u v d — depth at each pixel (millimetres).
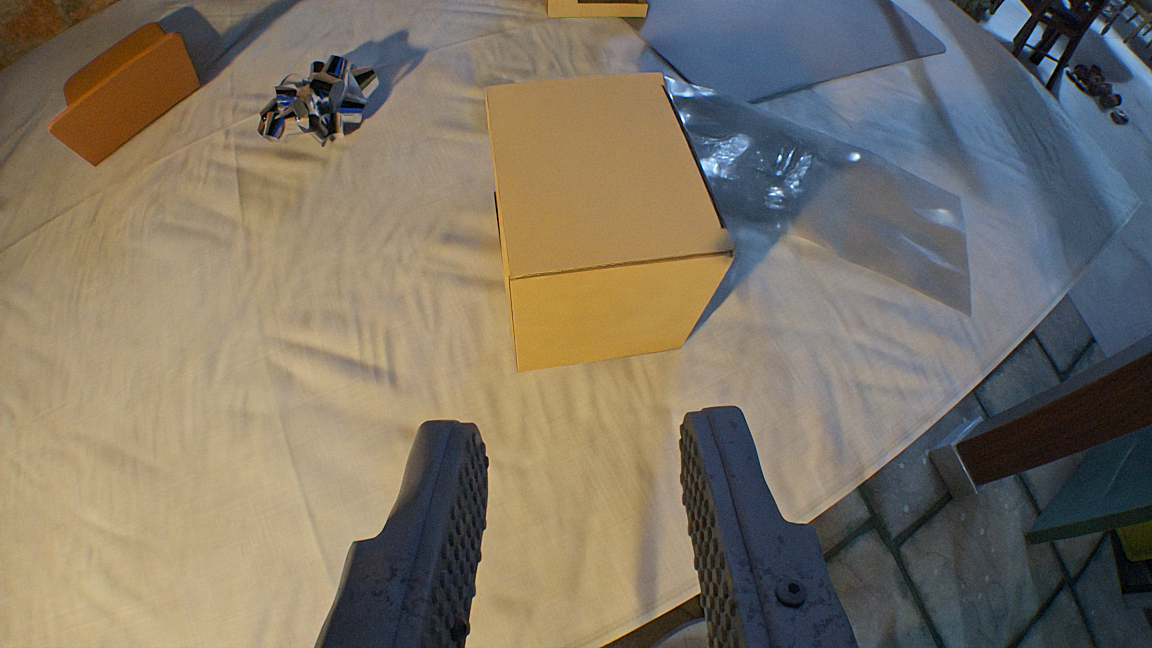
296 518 243
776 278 324
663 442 274
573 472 265
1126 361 574
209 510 239
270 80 390
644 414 280
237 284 300
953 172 392
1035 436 782
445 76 393
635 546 250
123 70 266
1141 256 1507
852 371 298
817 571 65
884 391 294
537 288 207
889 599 935
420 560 73
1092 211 402
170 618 209
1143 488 694
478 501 102
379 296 302
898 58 465
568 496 259
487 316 301
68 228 314
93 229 315
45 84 406
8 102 396
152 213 323
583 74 401
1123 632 846
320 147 354
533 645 225
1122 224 402
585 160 224
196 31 433
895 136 403
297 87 338
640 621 233
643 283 219
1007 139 431
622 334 264
